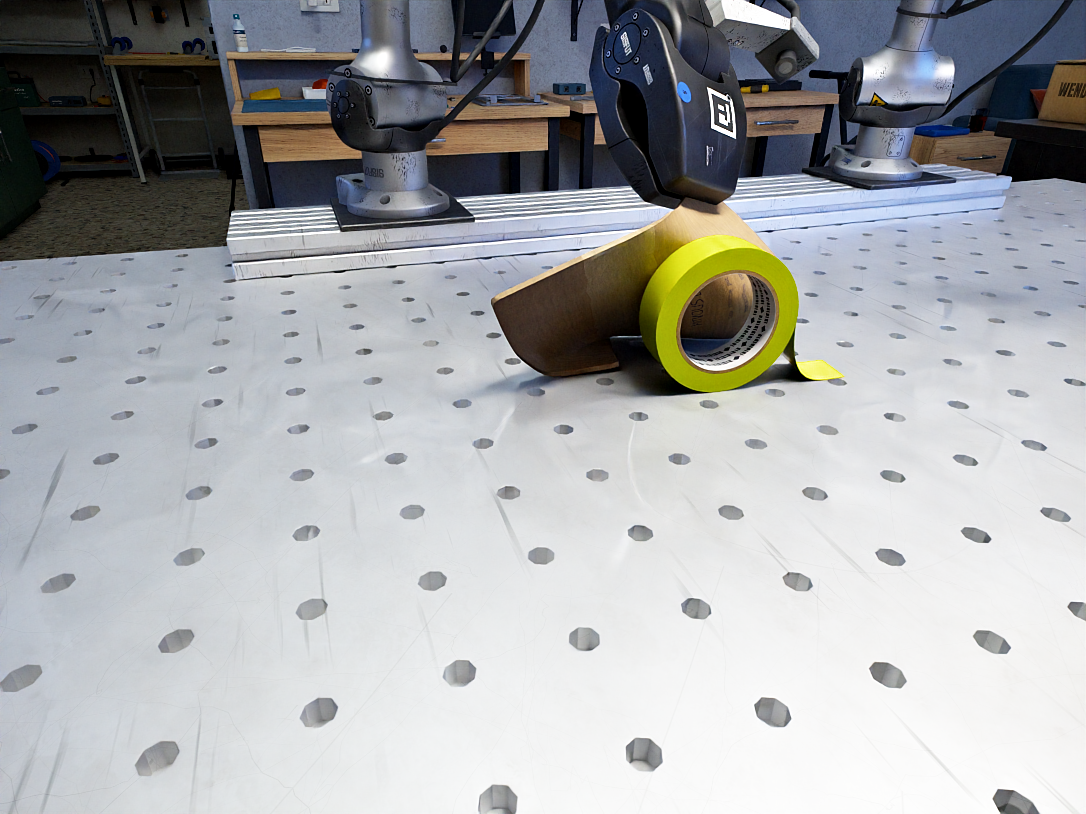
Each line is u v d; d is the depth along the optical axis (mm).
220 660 266
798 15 578
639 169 461
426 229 703
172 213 3989
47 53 4447
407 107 673
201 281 663
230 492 362
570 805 217
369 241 690
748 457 394
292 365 499
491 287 654
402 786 222
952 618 288
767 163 2987
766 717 258
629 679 259
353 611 288
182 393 460
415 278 677
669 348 441
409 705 248
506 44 2433
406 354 517
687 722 243
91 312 595
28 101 4581
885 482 373
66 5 4694
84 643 274
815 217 855
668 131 440
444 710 247
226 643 273
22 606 291
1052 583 307
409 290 645
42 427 420
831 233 834
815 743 237
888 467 386
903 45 835
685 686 256
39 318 575
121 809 217
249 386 469
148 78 5005
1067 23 3182
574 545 326
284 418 431
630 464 387
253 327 562
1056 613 291
